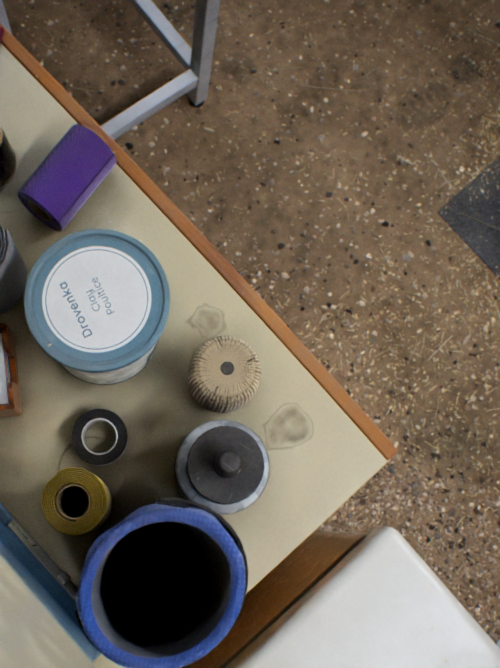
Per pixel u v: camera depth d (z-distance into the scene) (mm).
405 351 1676
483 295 1693
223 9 1770
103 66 1751
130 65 1751
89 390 800
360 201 1717
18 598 272
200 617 542
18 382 792
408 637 782
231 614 460
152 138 1730
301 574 928
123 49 1756
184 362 804
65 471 690
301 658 780
